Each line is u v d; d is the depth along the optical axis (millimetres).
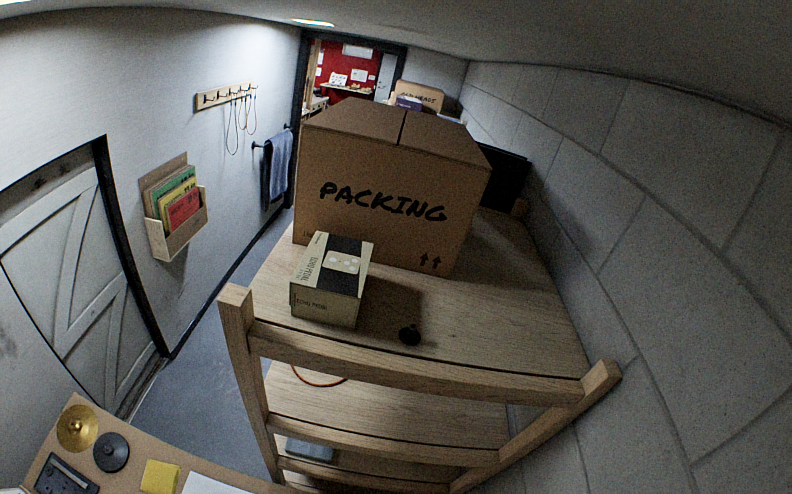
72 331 922
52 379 729
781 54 83
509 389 438
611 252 522
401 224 561
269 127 2560
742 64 146
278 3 913
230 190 2179
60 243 831
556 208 768
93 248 1038
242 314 385
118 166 1008
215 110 1651
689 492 206
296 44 2477
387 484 823
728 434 191
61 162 752
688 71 269
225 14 1334
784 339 156
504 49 977
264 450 713
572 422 498
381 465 871
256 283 495
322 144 487
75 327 942
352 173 512
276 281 511
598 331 510
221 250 2260
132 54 850
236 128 1848
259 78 2061
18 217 586
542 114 934
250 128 2207
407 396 745
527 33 566
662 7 164
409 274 609
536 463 553
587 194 635
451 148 528
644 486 280
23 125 481
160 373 1639
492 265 704
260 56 1942
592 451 416
